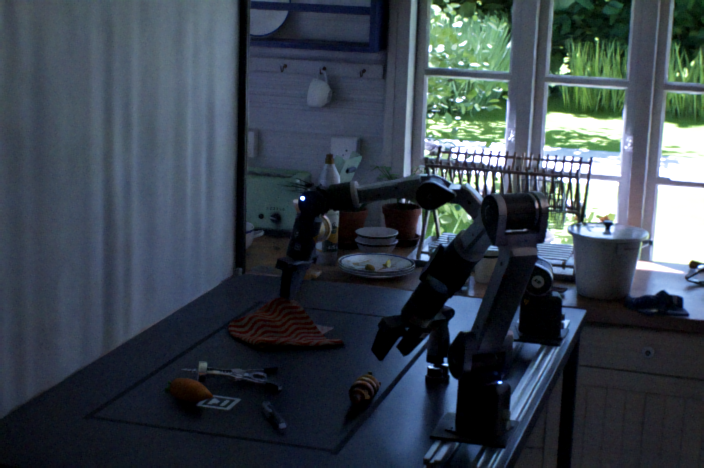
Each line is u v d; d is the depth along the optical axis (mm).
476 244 2340
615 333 3611
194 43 3172
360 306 3286
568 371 3326
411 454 2376
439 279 2450
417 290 2484
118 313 2907
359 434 2461
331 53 4343
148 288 3055
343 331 3079
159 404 2577
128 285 2947
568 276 3860
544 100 4241
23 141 2471
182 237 3199
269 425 2489
